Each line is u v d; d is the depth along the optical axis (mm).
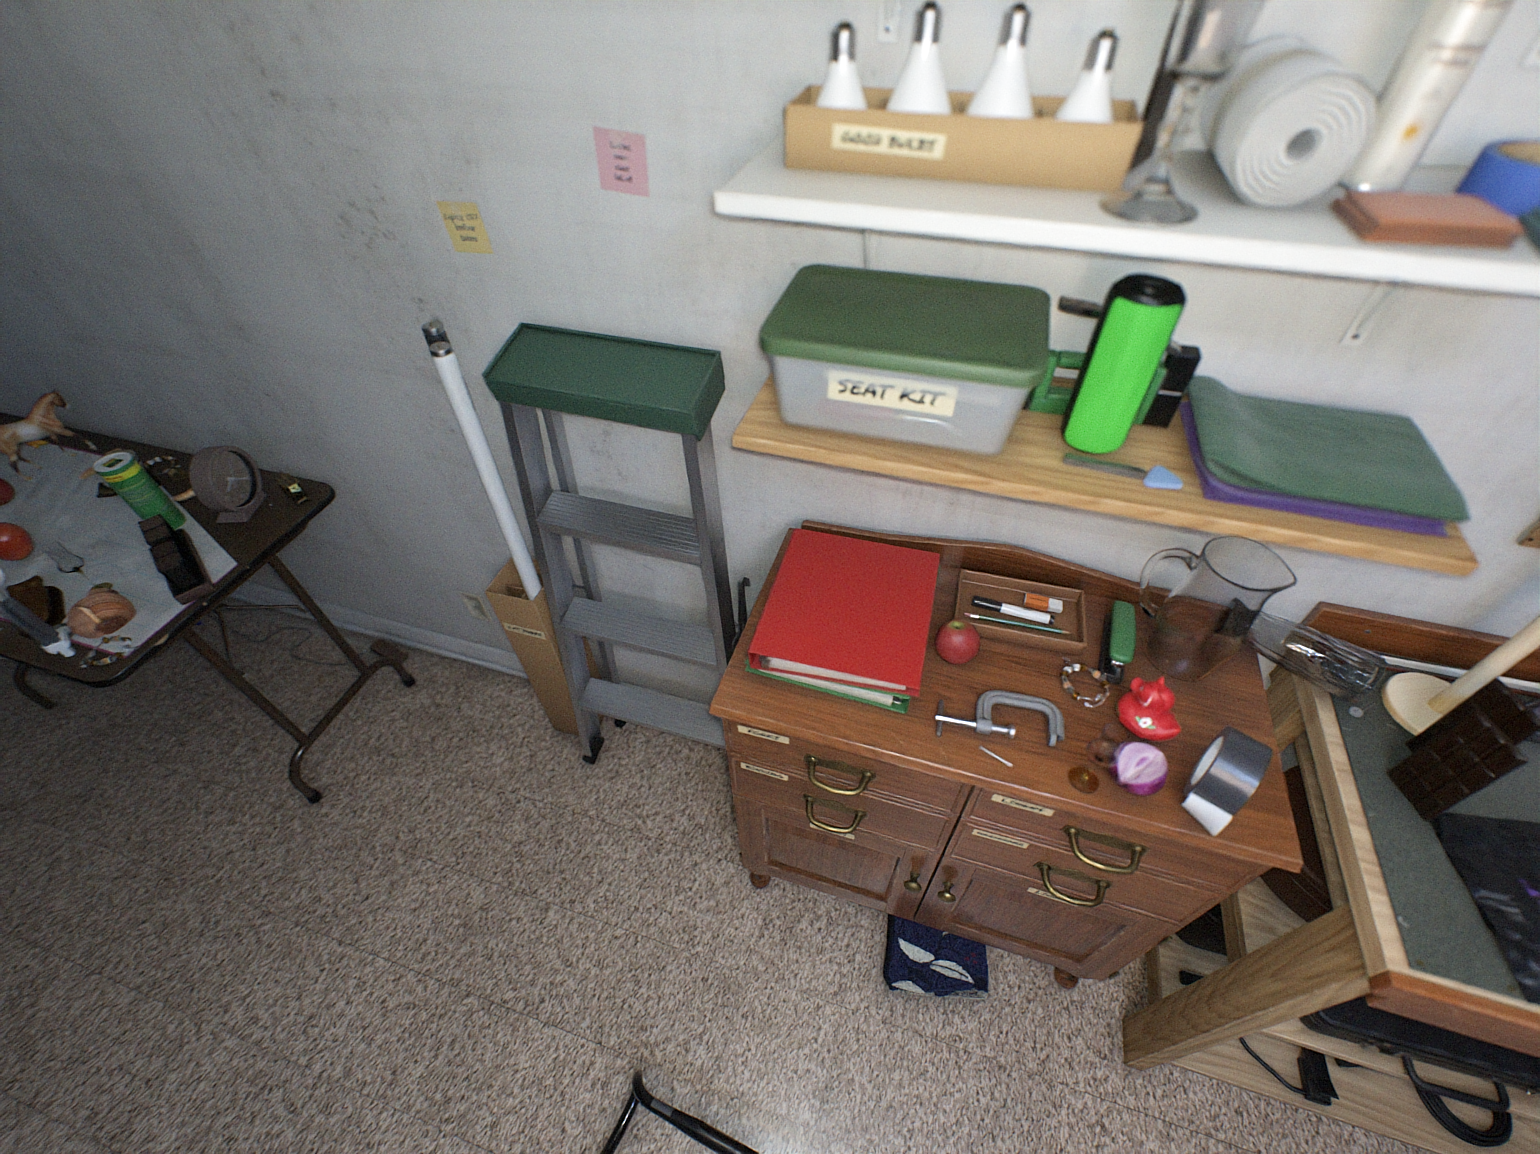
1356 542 704
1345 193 581
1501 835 865
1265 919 1176
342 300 1246
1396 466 744
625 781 1875
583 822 1796
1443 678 1035
